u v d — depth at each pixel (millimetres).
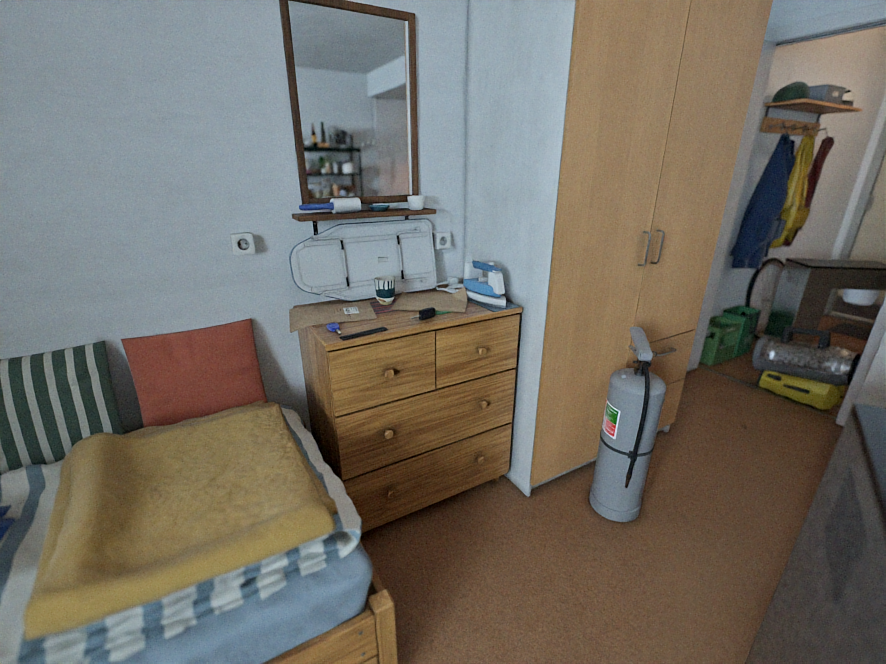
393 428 1505
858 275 2762
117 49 1175
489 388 1679
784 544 1626
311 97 1440
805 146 2913
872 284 2771
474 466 1784
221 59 1296
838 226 3927
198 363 1435
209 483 1058
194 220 1397
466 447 1723
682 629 1326
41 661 736
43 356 1271
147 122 1258
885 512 582
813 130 3116
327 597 959
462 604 1405
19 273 1223
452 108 1712
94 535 860
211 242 1442
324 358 1343
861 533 642
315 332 1373
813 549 847
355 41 1451
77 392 1290
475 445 1745
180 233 1389
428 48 1590
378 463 1522
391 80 1551
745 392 2737
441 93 1670
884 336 1915
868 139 3665
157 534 911
